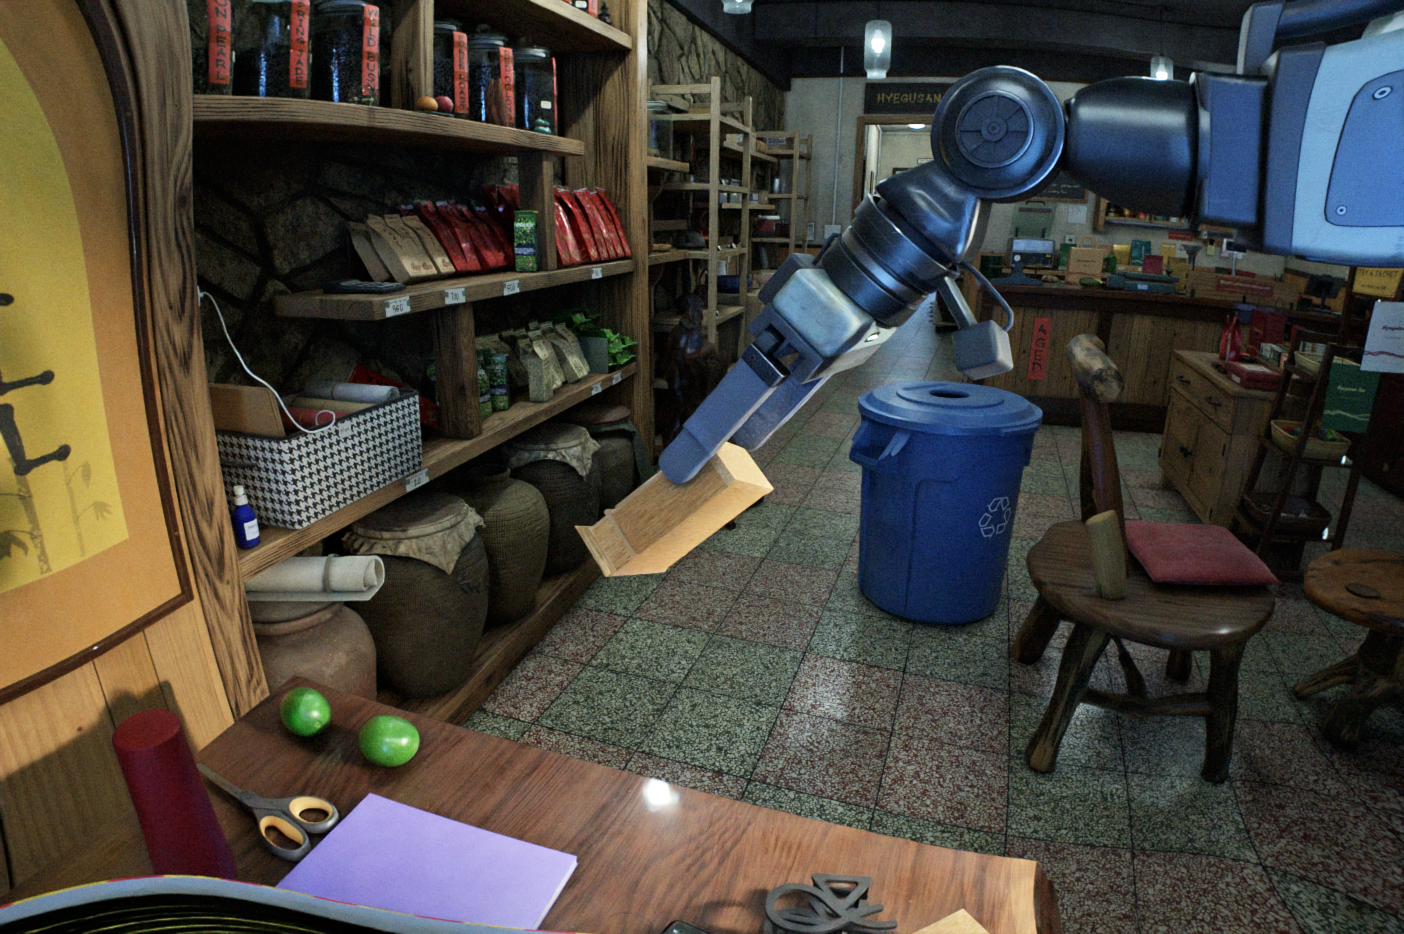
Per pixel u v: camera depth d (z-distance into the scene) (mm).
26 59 848
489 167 2448
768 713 2099
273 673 1418
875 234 416
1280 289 4356
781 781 1847
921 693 2196
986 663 2345
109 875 609
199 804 522
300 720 803
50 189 861
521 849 681
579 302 3053
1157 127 341
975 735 2014
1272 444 2659
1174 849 1542
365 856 653
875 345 505
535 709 2100
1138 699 1830
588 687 2201
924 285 426
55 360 886
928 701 2159
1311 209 309
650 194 3525
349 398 1675
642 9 2709
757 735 2010
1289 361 2694
